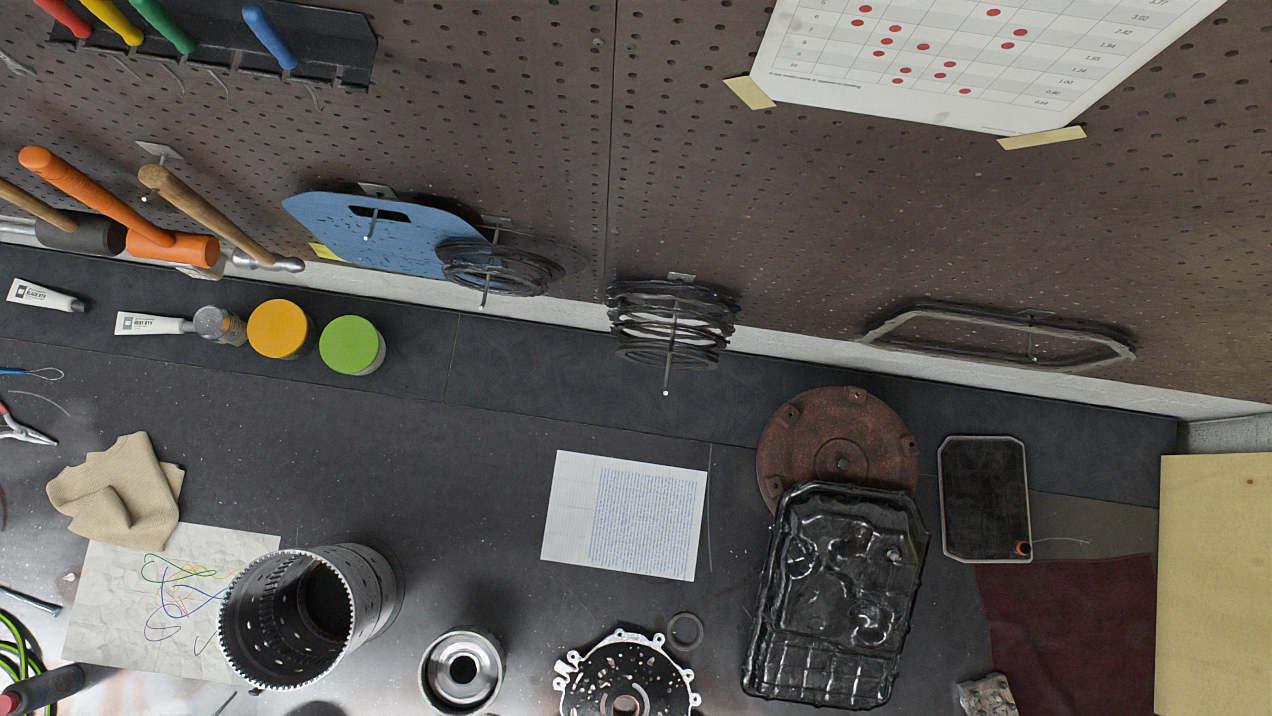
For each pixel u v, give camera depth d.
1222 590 1.485
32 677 1.437
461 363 1.668
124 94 0.761
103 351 1.649
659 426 1.660
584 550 1.611
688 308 1.280
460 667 1.508
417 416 1.644
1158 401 1.565
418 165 0.830
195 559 1.584
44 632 1.554
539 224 0.966
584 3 0.508
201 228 1.227
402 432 1.638
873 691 1.523
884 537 1.409
